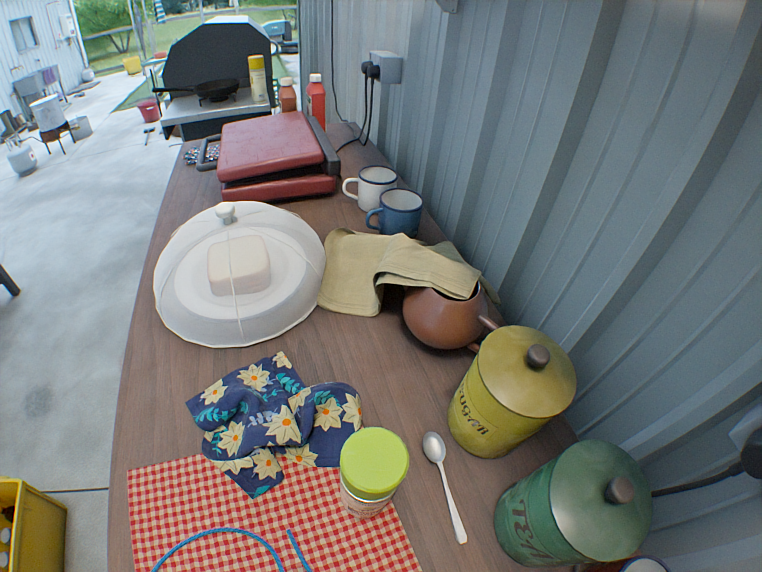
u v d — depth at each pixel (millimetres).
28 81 4060
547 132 467
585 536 205
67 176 2798
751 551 181
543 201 492
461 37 604
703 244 272
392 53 857
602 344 435
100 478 1044
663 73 266
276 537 316
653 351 351
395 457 238
